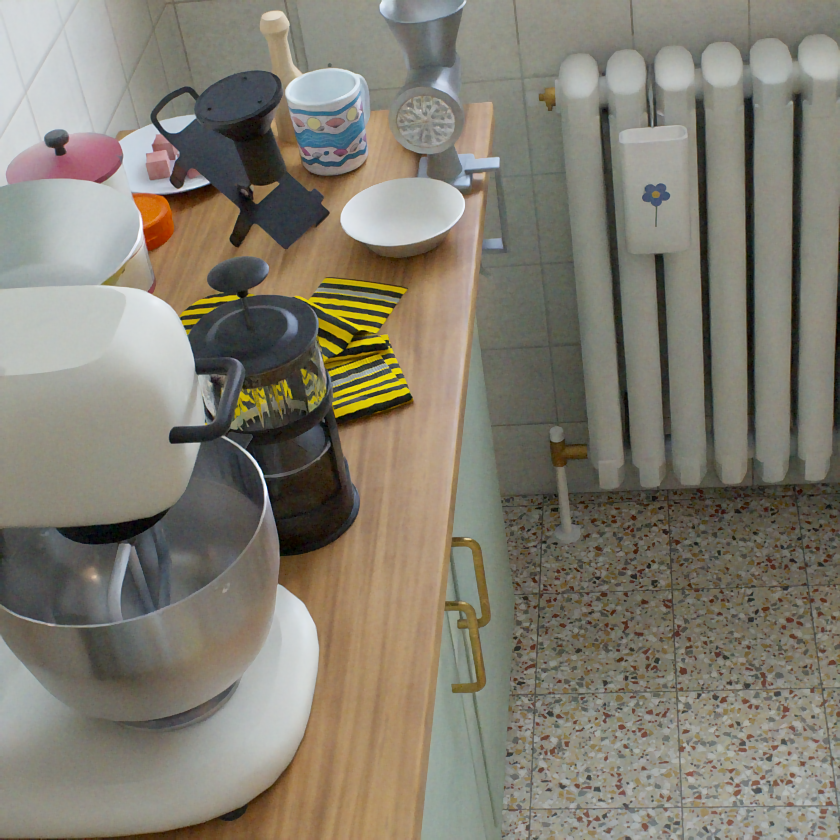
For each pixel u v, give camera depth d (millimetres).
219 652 1064
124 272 1599
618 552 2528
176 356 1006
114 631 1015
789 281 2184
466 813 1700
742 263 2170
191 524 1210
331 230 1702
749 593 2425
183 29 2184
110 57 1929
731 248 2149
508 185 2293
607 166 2260
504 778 2218
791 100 2030
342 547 1321
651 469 2399
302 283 1631
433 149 1638
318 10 2142
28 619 1024
